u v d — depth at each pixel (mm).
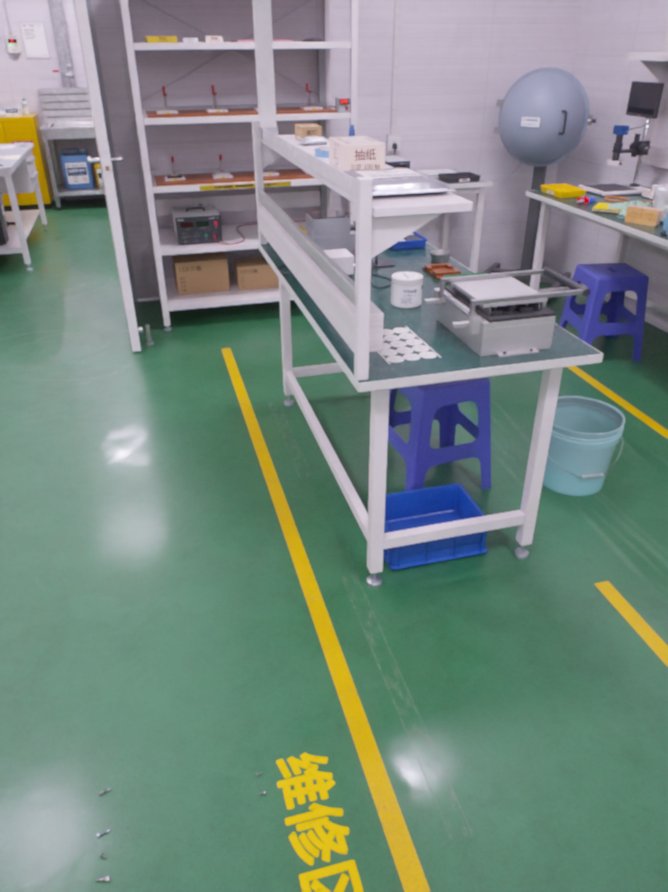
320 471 2769
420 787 1587
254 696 1812
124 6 3322
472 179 4228
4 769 1633
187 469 2789
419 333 2016
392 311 2185
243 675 1873
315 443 2965
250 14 4001
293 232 2259
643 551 2320
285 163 4453
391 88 4398
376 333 1716
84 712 1771
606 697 1802
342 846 1470
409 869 1428
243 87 4176
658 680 1849
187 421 3146
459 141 4676
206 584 2191
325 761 1645
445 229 4864
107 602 2122
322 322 2102
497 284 1989
